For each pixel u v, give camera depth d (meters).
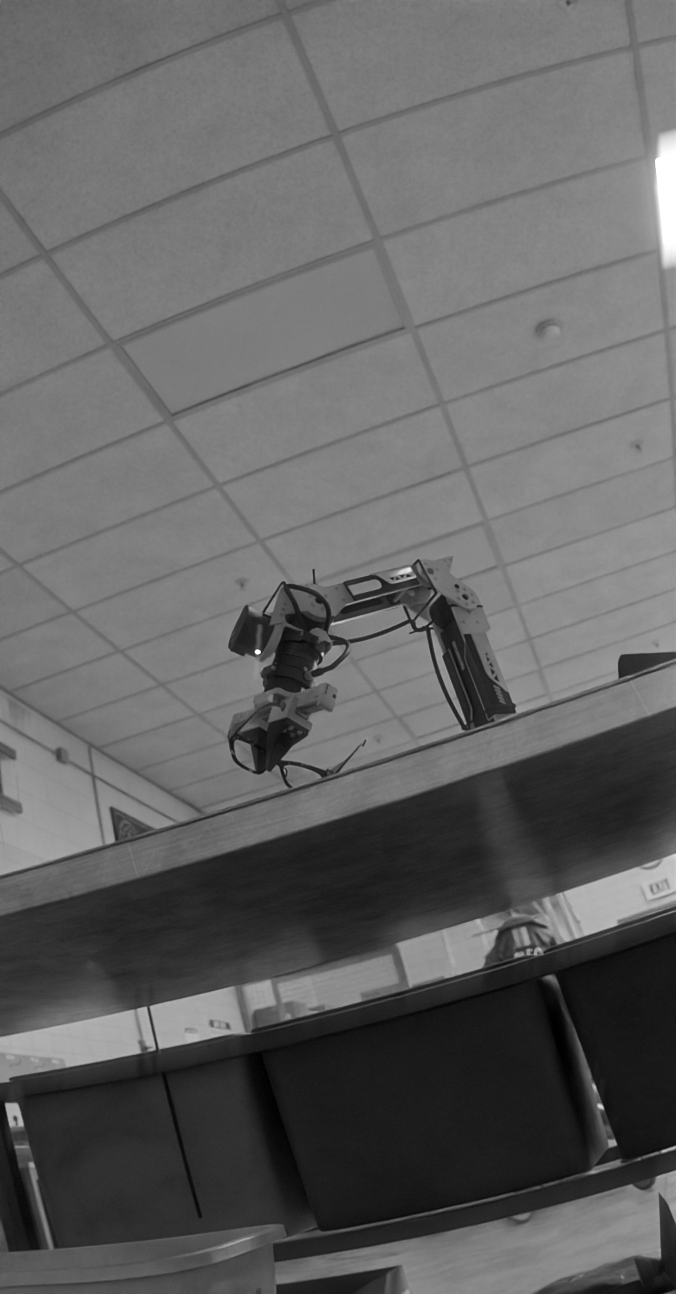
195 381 4.623
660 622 8.254
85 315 4.075
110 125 3.303
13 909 0.943
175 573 5.916
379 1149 1.471
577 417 5.597
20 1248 1.455
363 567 6.385
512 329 4.849
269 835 0.918
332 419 5.111
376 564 6.416
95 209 3.617
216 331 4.385
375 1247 4.252
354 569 6.378
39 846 6.238
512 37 3.382
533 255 4.445
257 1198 1.471
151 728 7.589
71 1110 1.595
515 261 4.454
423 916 1.428
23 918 1.013
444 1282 2.799
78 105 3.184
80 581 5.731
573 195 4.171
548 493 6.192
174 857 0.929
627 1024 1.475
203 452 5.068
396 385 5.009
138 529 5.465
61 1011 1.501
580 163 4.014
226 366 4.594
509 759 0.898
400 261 4.294
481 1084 1.484
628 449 5.988
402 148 3.752
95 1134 1.569
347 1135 1.491
